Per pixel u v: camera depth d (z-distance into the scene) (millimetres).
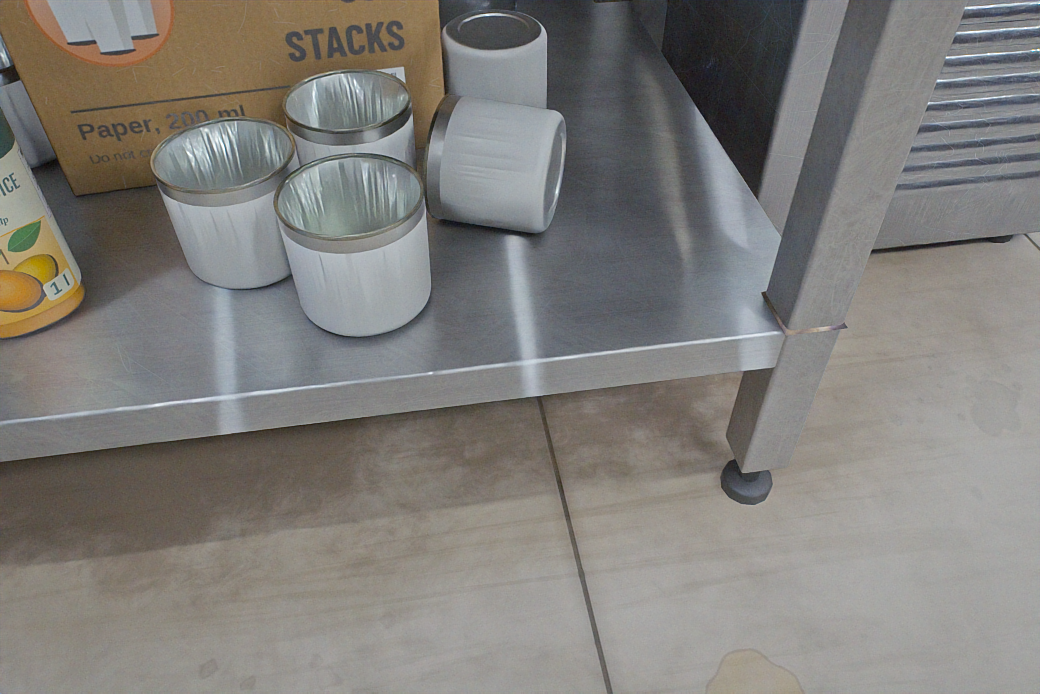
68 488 682
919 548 645
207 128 559
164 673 571
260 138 568
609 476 693
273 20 588
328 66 622
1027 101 760
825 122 455
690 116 736
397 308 516
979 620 602
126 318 540
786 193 794
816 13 668
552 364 518
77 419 482
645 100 757
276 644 586
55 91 582
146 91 598
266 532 652
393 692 562
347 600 611
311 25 598
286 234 483
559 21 882
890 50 399
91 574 625
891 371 784
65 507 669
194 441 718
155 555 637
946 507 673
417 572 628
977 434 728
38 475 692
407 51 631
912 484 689
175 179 550
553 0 923
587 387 539
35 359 512
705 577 626
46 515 663
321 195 535
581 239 604
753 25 756
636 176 665
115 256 587
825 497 679
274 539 648
